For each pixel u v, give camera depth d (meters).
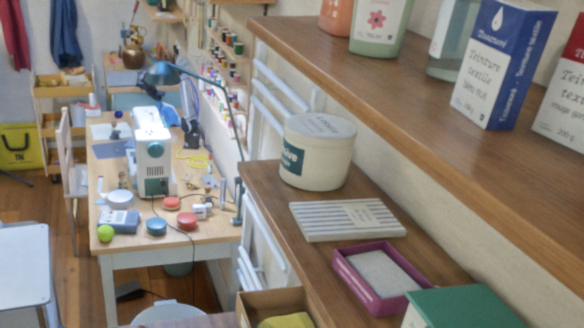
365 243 0.846
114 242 1.992
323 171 1.037
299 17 1.003
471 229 0.830
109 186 2.371
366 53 0.760
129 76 3.308
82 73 3.804
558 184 0.428
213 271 2.946
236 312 1.447
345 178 1.082
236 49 1.879
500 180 0.431
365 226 0.936
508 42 0.488
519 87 0.503
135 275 3.023
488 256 0.799
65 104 4.053
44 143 4.183
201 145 2.793
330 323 0.744
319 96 1.203
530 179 0.434
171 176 2.253
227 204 2.265
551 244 0.357
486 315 0.607
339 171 1.049
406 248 0.900
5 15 3.497
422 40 0.866
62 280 2.964
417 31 0.920
